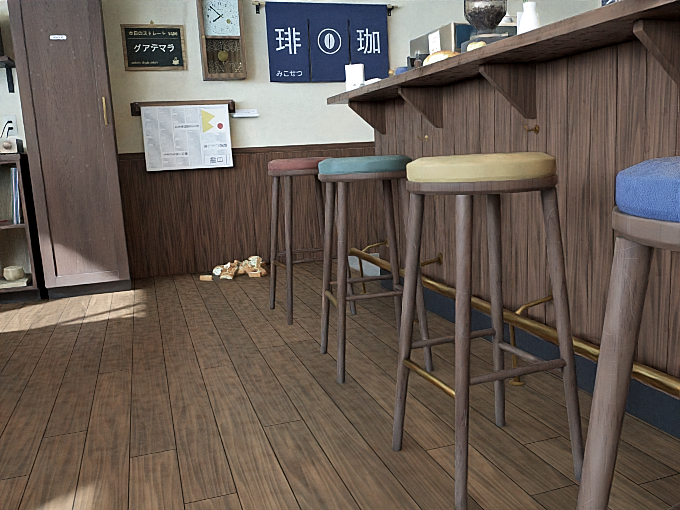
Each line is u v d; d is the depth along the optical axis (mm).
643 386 1645
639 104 1556
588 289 1811
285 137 4221
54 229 3447
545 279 2006
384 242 3273
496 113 2177
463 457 1262
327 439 1650
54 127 3370
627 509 1267
